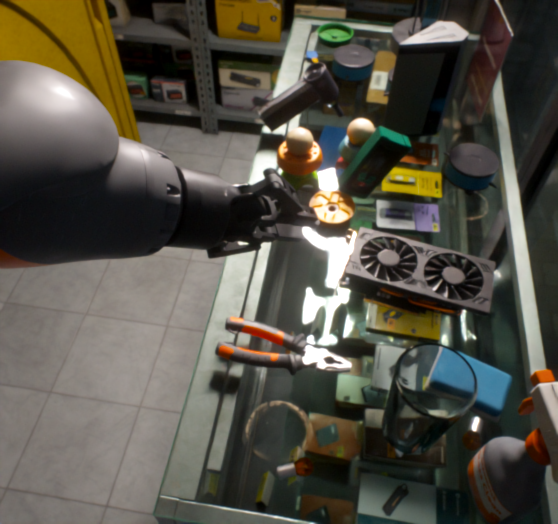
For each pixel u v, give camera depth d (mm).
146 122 2582
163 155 462
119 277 2019
